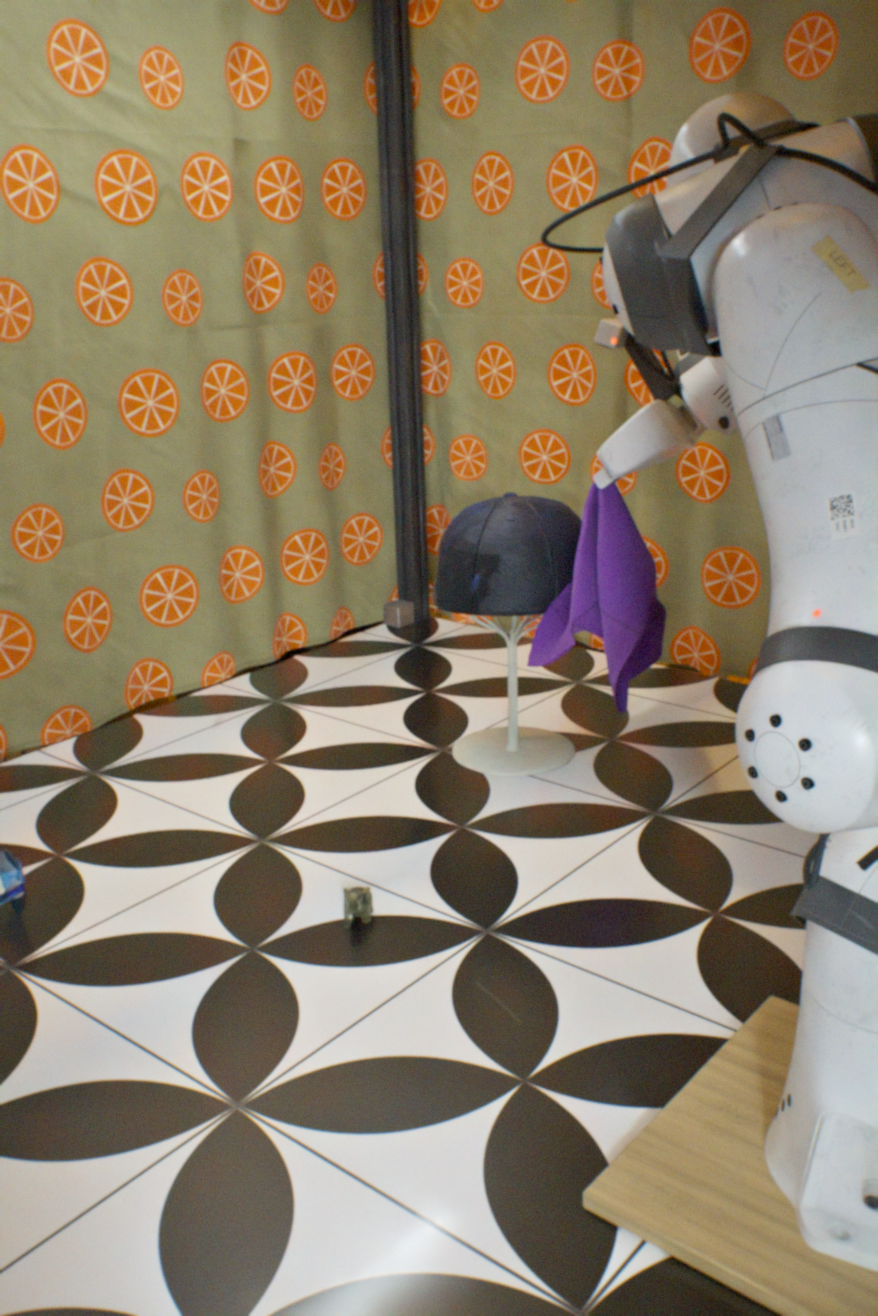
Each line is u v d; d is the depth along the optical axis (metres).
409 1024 1.015
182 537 1.737
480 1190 0.835
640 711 1.669
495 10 1.736
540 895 1.209
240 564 1.841
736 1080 0.914
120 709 1.717
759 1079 0.915
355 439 1.983
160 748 1.597
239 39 1.669
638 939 1.127
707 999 1.036
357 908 1.142
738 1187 0.812
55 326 1.526
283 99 1.732
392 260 1.920
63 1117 0.919
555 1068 0.956
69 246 1.525
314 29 1.764
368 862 1.284
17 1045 1.005
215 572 1.792
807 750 0.633
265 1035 1.007
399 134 1.846
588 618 1.376
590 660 1.876
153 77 1.566
